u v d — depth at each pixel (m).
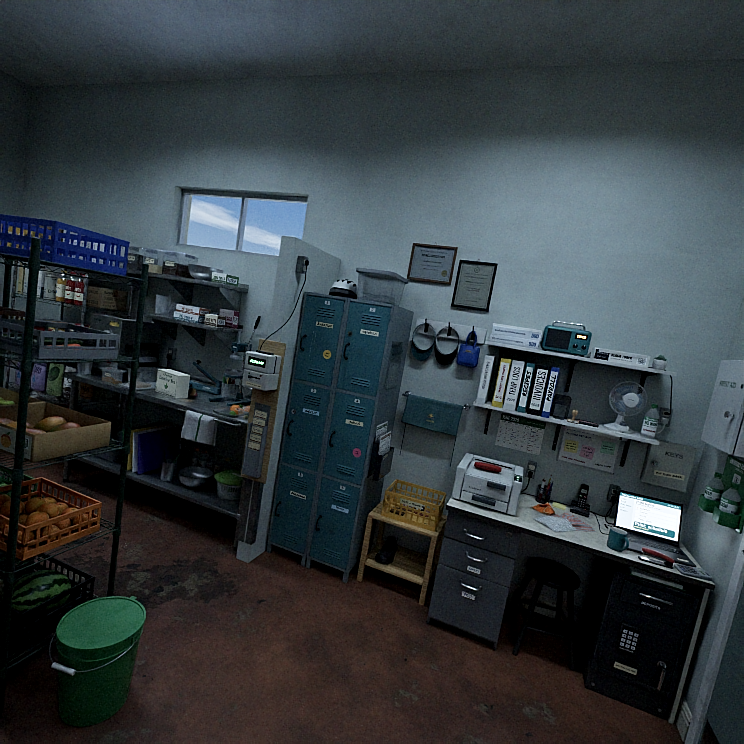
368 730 1.796
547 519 2.398
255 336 3.482
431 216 2.948
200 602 2.382
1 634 1.548
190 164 3.620
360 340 2.666
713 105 2.385
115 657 1.609
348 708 1.882
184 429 2.905
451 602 2.451
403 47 2.712
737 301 2.390
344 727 1.791
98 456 3.447
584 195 2.623
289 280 2.616
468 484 2.445
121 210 3.908
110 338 1.745
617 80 2.535
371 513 2.805
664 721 2.106
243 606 2.408
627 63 2.514
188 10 2.709
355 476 2.722
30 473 3.547
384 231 3.068
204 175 3.577
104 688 1.613
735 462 2.077
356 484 2.723
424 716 1.907
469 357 2.835
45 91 4.168
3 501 1.763
